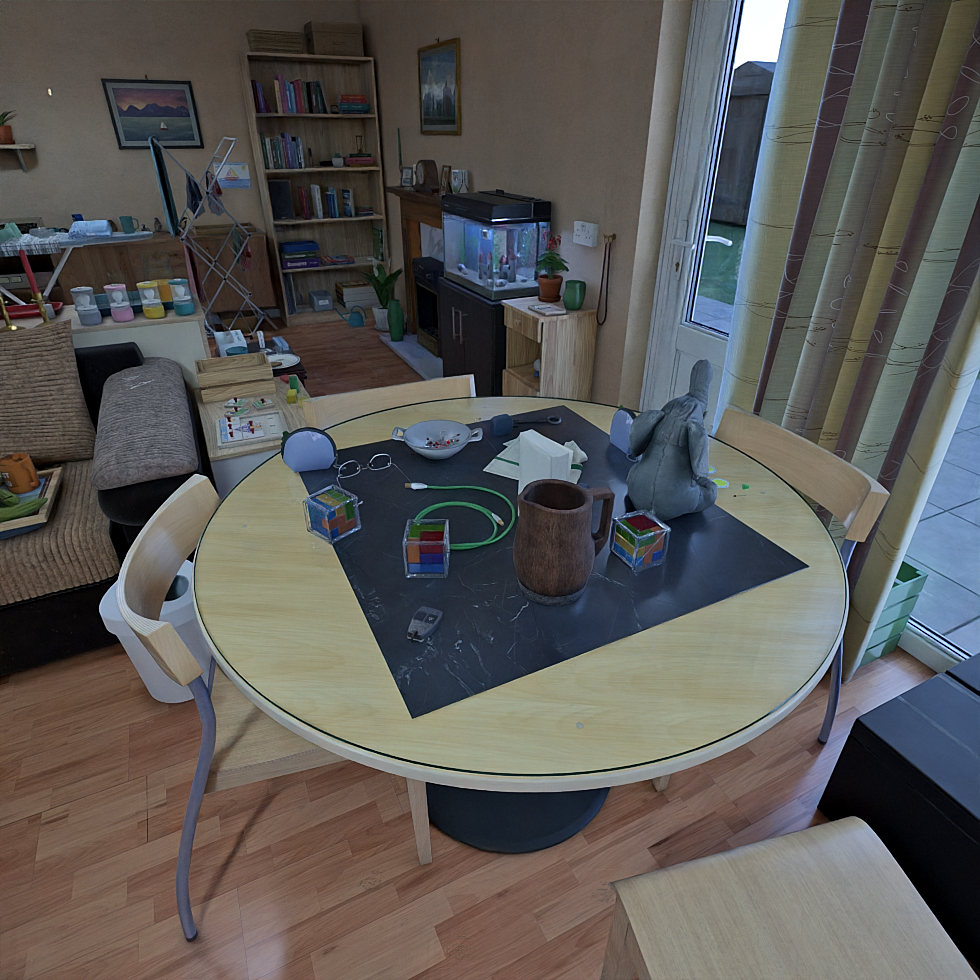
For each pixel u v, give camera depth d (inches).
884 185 54.32
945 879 48.33
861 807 54.11
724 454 57.81
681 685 33.84
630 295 100.68
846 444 62.25
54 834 56.56
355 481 52.50
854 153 58.02
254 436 82.18
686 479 45.46
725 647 36.32
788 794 60.08
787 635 37.19
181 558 48.31
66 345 81.73
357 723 31.65
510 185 126.98
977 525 100.88
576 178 106.72
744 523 47.02
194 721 67.34
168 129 175.05
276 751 43.71
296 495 51.24
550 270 111.64
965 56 46.76
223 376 93.05
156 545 45.79
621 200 97.61
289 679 34.16
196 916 50.71
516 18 112.27
